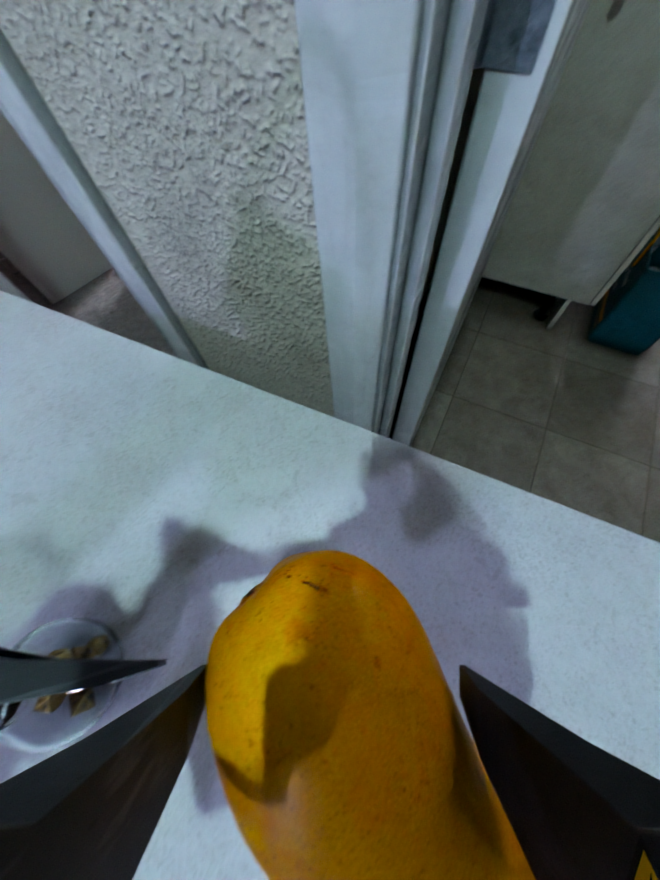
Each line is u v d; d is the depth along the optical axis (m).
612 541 0.265
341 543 0.277
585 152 0.869
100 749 0.066
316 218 0.238
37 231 1.377
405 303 0.319
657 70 0.708
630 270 1.147
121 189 0.321
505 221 1.089
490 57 0.218
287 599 0.094
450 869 0.073
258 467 0.310
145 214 0.336
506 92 0.229
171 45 0.199
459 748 0.087
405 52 0.152
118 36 0.207
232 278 0.361
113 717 0.237
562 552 0.264
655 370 1.237
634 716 0.219
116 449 0.326
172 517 0.295
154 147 0.265
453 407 1.223
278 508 0.293
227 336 0.474
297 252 0.292
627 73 0.730
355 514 0.286
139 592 0.271
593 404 1.195
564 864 0.061
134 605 0.267
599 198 0.934
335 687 0.081
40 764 0.062
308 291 0.327
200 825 0.210
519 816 0.073
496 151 0.259
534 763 0.069
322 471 0.304
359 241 0.239
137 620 0.262
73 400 0.354
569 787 0.061
